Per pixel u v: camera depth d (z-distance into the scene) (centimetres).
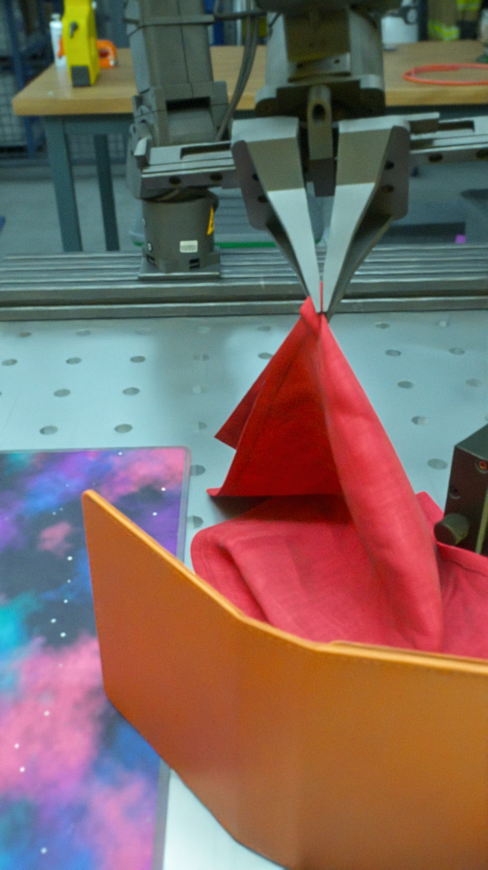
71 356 62.0
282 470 41.1
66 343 64.0
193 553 41.3
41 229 361.3
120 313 67.6
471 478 36.0
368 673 21.9
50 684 34.5
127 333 65.4
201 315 67.9
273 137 32.8
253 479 41.7
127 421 53.6
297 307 67.7
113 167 455.9
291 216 33.1
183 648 26.3
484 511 36.4
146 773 30.8
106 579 29.3
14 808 29.6
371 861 26.4
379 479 32.0
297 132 33.4
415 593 31.5
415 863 26.1
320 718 23.2
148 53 57.8
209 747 27.4
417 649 31.7
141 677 30.0
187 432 52.3
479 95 162.1
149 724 31.0
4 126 458.0
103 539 28.3
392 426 52.5
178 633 26.2
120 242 344.1
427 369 59.2
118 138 521.0
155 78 58.3
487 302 67.8
